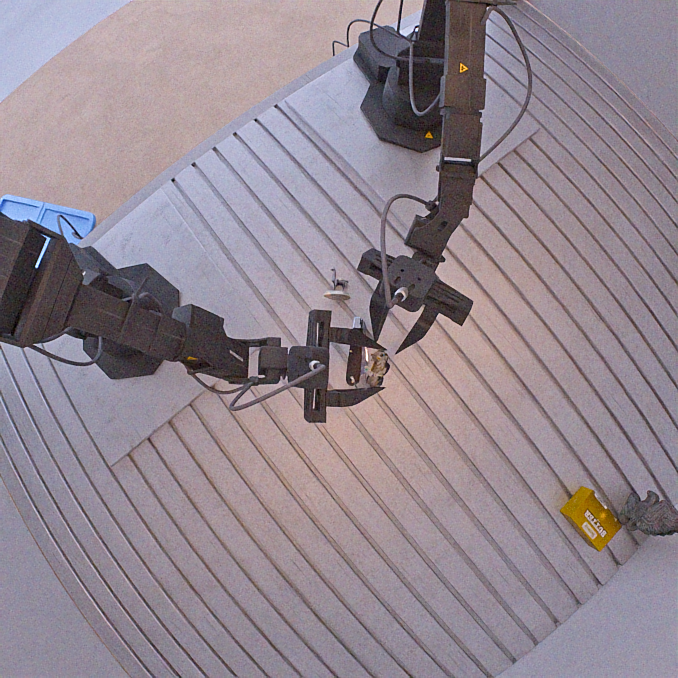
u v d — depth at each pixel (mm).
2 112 1917
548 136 724
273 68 1796
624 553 572
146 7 1974
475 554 598
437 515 615
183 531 645
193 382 665
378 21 1822
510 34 781
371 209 715
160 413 659
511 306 668
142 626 603
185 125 1766
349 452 643
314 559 614
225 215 731
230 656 586
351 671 571
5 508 629
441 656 566
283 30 1845
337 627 589
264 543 623
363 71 748
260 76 1791
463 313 469
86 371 681
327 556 614
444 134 377
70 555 634
